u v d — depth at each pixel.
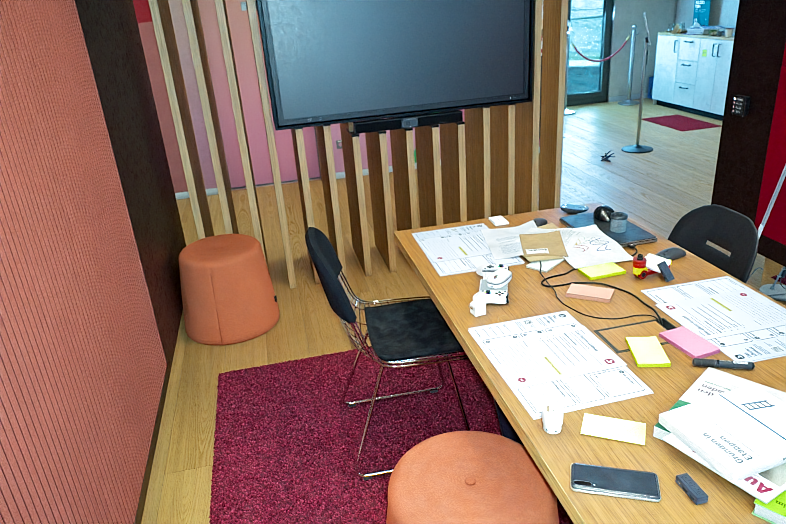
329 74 3.397
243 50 5.549
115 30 2.730
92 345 1.770
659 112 7.809
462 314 1.834
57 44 1.874
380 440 2.463
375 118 3.532
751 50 2.973
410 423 2.546
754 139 3.038
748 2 2.948
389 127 3.560
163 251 3.055
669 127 7.021
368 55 3.404
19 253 1.373
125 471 1.897
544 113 3.969
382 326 2.380
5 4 1.513
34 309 1.407
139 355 2.279
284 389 2.827
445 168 4.085
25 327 1.349
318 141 3.981
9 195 1.373
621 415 1.365
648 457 1.242
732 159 3.202
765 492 1.099
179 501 2.259
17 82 1.516
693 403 1.304
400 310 2.455
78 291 1.722
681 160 5.798
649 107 8.137
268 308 3.350
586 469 1.212
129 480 1.923
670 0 8.302
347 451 2.419
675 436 1.248
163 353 2.694
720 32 6.948
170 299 3.045
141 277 2.501
